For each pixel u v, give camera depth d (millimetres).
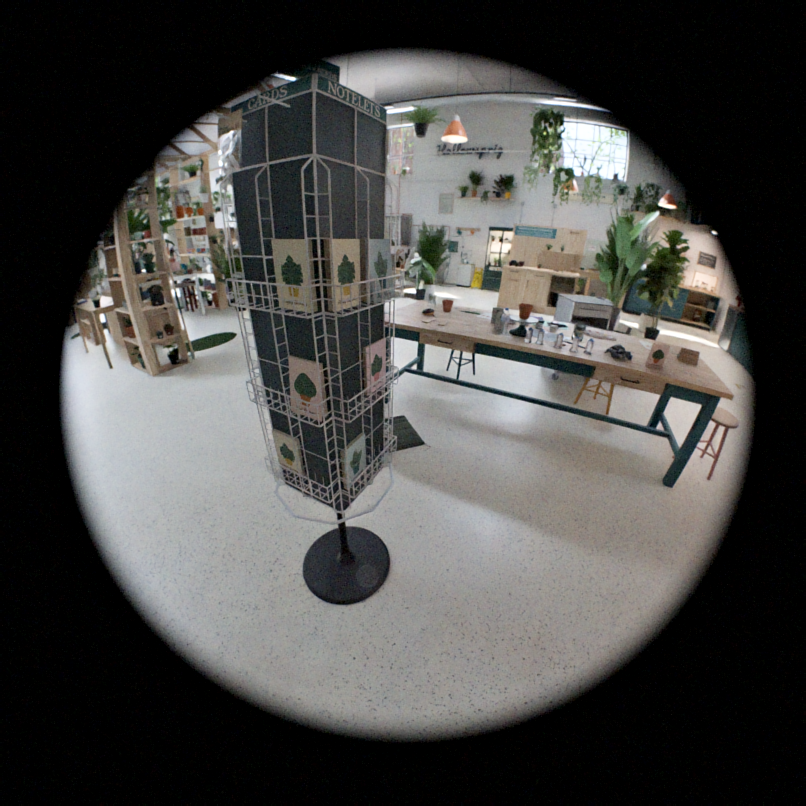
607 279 4674
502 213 7954
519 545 1482
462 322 2334
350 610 1178
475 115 7127
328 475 900
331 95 484
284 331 727
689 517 1597
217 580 1232
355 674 967
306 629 1096
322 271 614
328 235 600
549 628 1119
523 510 1685
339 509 953
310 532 1507
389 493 1767
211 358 3465
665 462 2068
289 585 1253
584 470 1993
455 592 1265
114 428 2147
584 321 3281
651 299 5019
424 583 1300
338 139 542
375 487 1804
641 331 5478
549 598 1234
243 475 1831
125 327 2931
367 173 648
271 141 530
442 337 2180
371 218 709
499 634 1107
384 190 722
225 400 2623
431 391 2932
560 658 1008
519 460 2073
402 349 3953
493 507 1701
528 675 962
